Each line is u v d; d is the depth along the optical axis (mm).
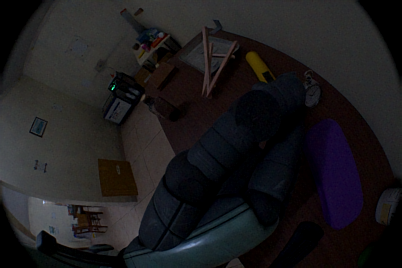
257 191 53
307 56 171
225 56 258
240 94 249
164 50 1438
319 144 124
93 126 1876
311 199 137
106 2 885
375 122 75
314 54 149
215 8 258
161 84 377
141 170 1772
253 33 258
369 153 83
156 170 1607
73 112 1577
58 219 2132
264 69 201
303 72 185
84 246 2326
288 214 150
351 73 91
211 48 272
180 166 55
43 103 973
